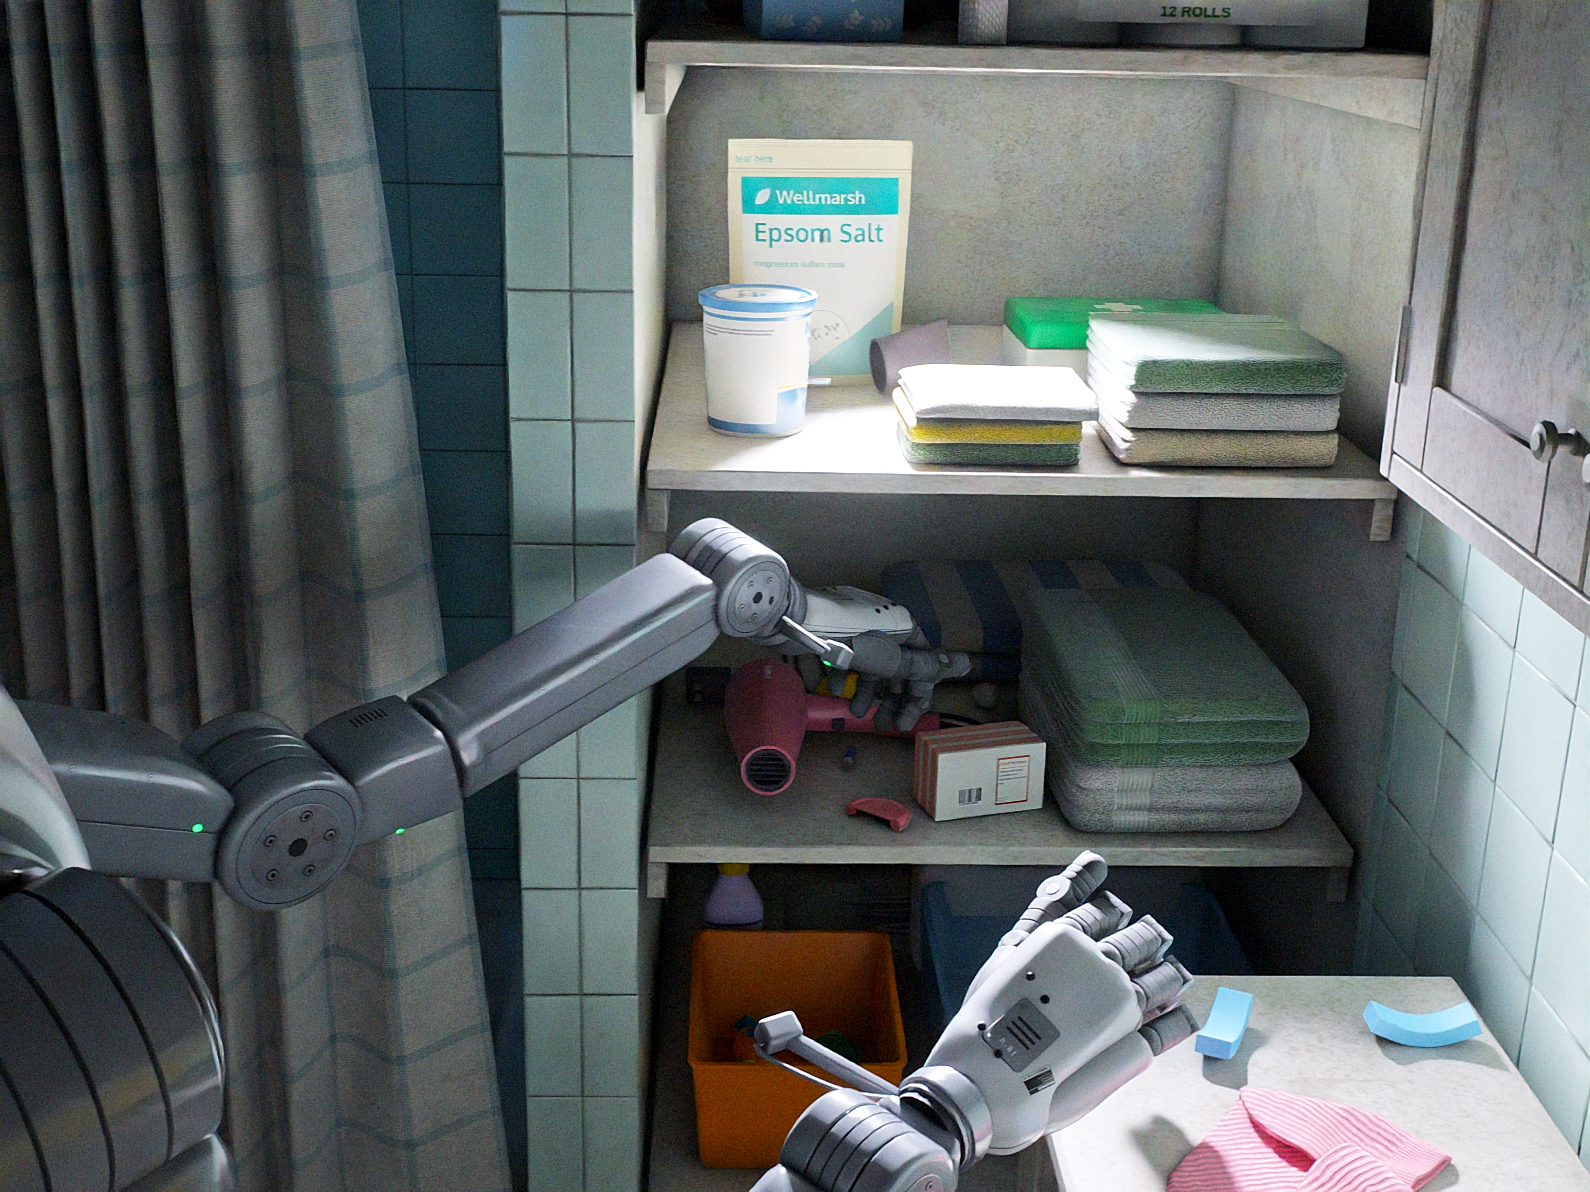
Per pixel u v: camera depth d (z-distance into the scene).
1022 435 1.693
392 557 1.655
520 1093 2.095
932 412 1.682
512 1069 2.140
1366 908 1.772
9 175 1.544
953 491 1.682
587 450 1.628
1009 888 2.231
